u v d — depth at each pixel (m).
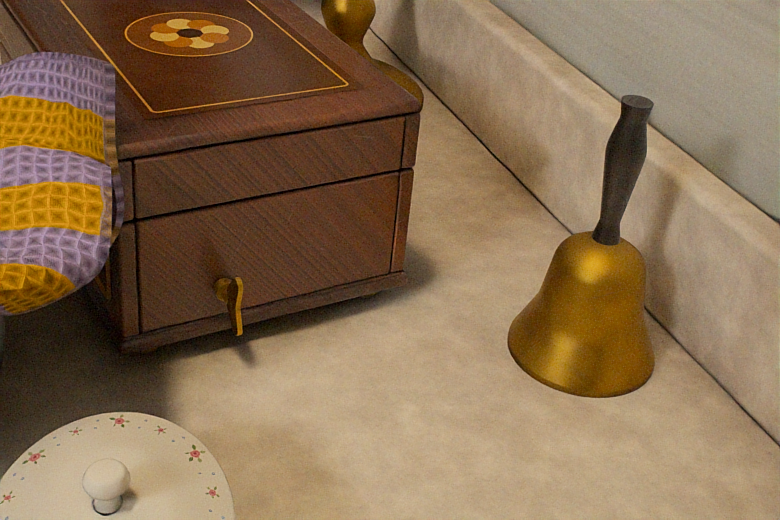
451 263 0.493
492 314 0.461
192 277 0.399
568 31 0.579
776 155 0.442
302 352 0.426
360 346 0.433
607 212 0.405
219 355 0.419
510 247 0.511
